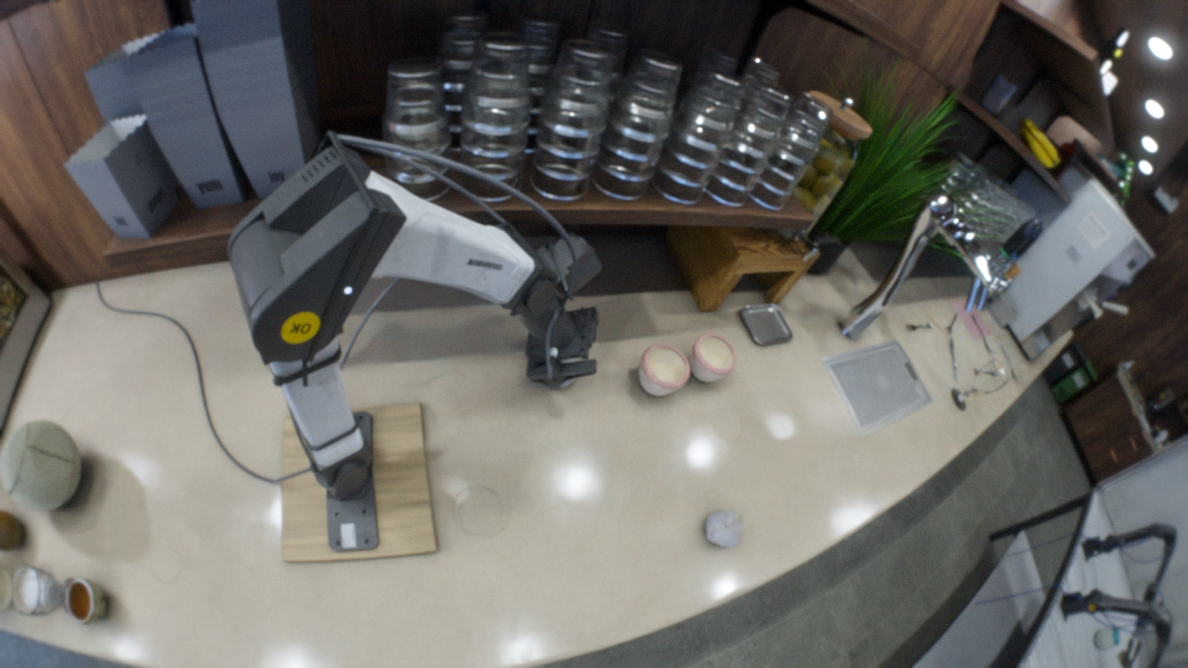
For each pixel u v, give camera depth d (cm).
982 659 89.8
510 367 65.8
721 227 72.8
